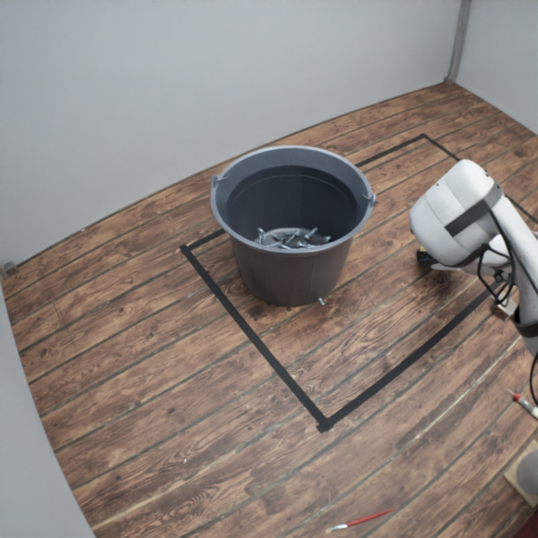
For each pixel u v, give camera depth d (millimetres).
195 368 851
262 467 724
